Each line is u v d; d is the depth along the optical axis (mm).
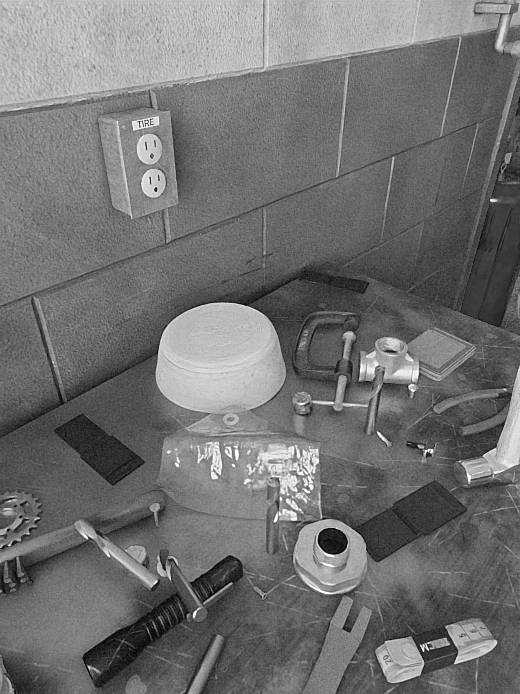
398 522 537
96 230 649
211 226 797
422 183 1252
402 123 1076
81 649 439
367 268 1222
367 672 427
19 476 584
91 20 547
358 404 660
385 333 820
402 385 718
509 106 1420
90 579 488
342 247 1101
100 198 636
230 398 662
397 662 407
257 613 463
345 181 1009
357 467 599
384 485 579
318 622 458
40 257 610
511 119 1464
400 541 520
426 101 1111
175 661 432
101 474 584
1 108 521
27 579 481
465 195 1478
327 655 429
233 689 416
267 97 771
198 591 456
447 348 772
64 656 435
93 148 604
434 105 1143
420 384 720
